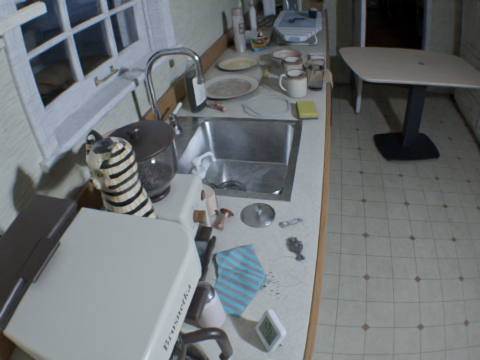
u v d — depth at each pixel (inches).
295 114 47.79
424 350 48.57
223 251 28.91
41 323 10.15
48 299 11.08
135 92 42.15
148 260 12.53
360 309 59.05
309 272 26.71
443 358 45.72
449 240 68.20
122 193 17.27
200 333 15.86
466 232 68.88
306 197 33.91
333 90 135.59
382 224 75.66
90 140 17.26
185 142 44.27
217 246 29.94
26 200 25.32
